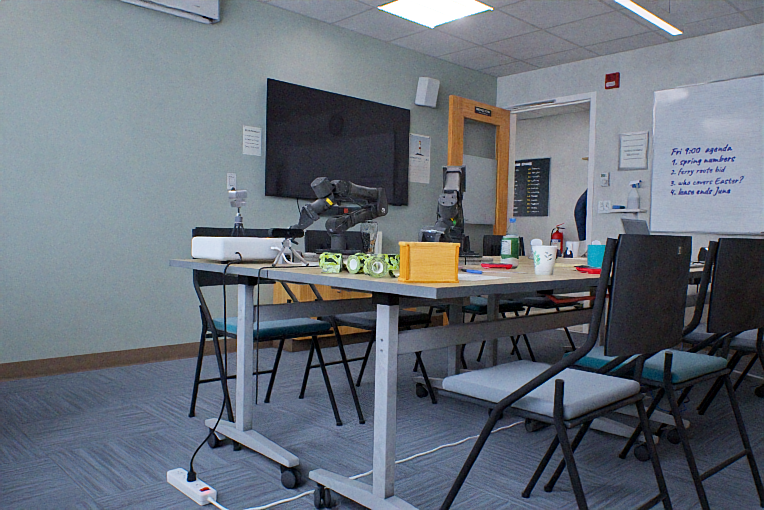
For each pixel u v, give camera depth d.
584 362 2.043
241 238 2.173
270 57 4.467
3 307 3.374
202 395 3.194
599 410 1.534
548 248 1.939
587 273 2.102
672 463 2.378
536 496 2.044
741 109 4.669
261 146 4.446
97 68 3.656
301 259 2.120
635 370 1.736
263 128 4.451
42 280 3.501
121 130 3.766
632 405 2.733
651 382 1.869
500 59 5.679
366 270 1.650
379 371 1.712
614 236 5.418
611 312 1.343
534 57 5.585
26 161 3.421
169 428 2.652
